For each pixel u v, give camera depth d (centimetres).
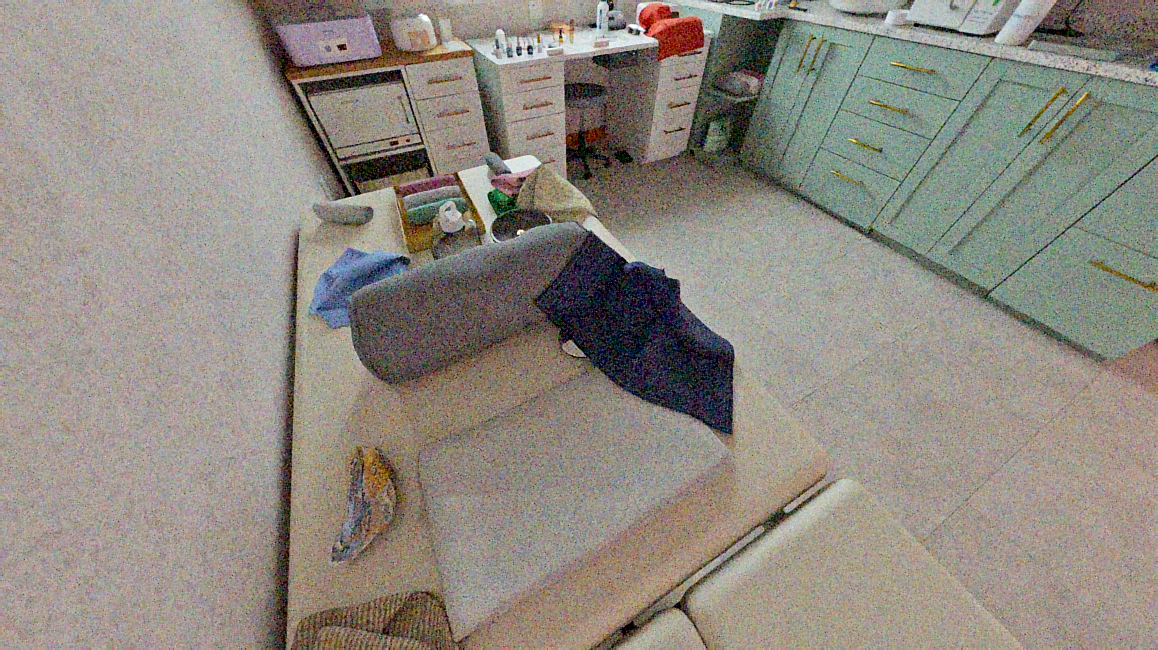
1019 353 141.9
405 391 58.9
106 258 38.6
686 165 255.1
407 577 42.1
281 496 51.6
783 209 214.7
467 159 206.1
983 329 150.4
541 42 186.0
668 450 49.7
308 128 164.6
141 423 35.5
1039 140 129.9
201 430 42.2
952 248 162.0
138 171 48.2
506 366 62.0
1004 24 139.8
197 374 44.9
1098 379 133.5
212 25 95.3
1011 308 155.4
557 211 90.3
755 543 45.3
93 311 35.0
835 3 175.6
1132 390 130.2
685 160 260.4
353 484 46.5
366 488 46.3
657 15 210.6
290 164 116.5
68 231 35.6
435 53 166.8
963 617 39.0
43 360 29.4
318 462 51.3
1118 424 121.7
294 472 50.9
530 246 60.4
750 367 139.2
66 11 46.4
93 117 44.2
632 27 205.9
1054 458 114.4
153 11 68.0
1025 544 98.9
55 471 27.5
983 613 39.4
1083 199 125.8
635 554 43.3
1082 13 140.8
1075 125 122.5
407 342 52.5
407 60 162.7
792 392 131.6
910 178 166.8
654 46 196.3
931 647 37.4
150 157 51.6
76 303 33.7
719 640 38.3
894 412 125.7
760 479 48.9
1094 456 114.6
